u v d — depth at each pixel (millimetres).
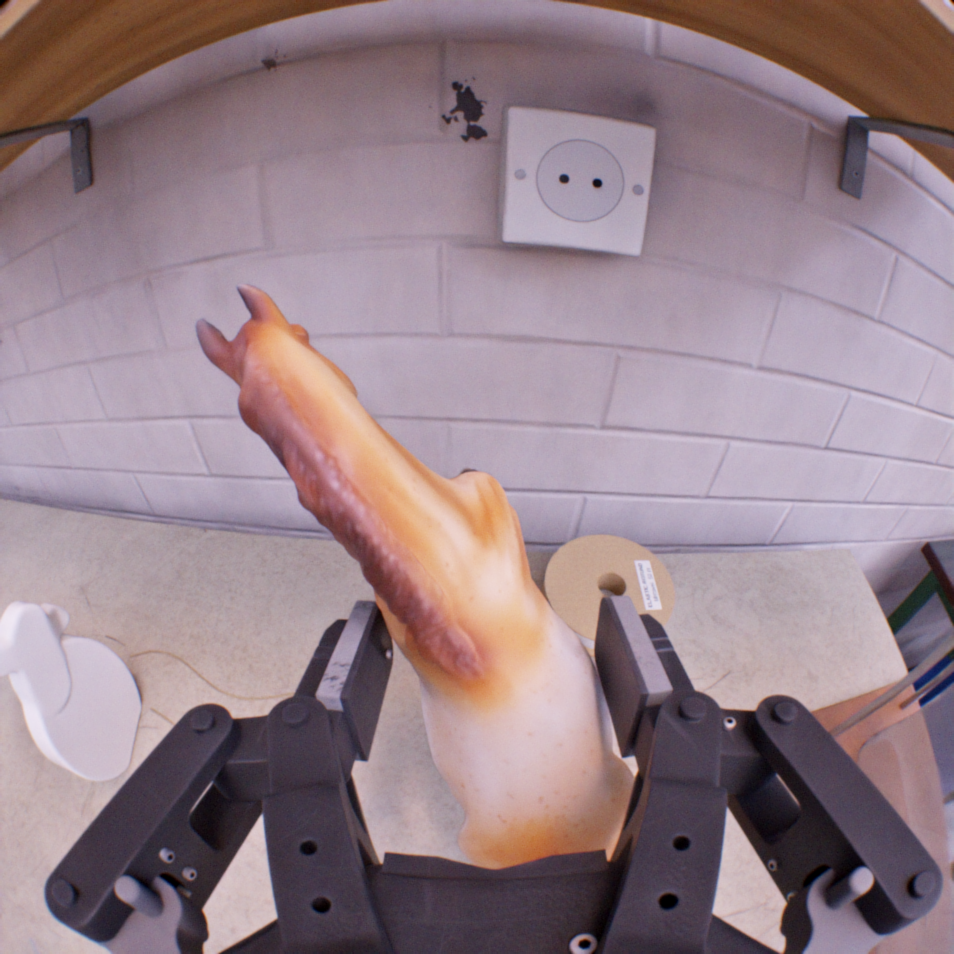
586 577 343
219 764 57
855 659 285
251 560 370
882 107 107
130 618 304
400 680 296
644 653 84
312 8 128
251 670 289
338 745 71
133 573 342
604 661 102
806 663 292
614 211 213
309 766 58
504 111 185
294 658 302
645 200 206
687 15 115
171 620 311
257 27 134
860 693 258
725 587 361
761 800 58
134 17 62
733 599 350
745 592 356
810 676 281
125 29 68
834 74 106
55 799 155
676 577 372
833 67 98
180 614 317
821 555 386
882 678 263
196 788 50
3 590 286
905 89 69
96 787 180
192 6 79
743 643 315
